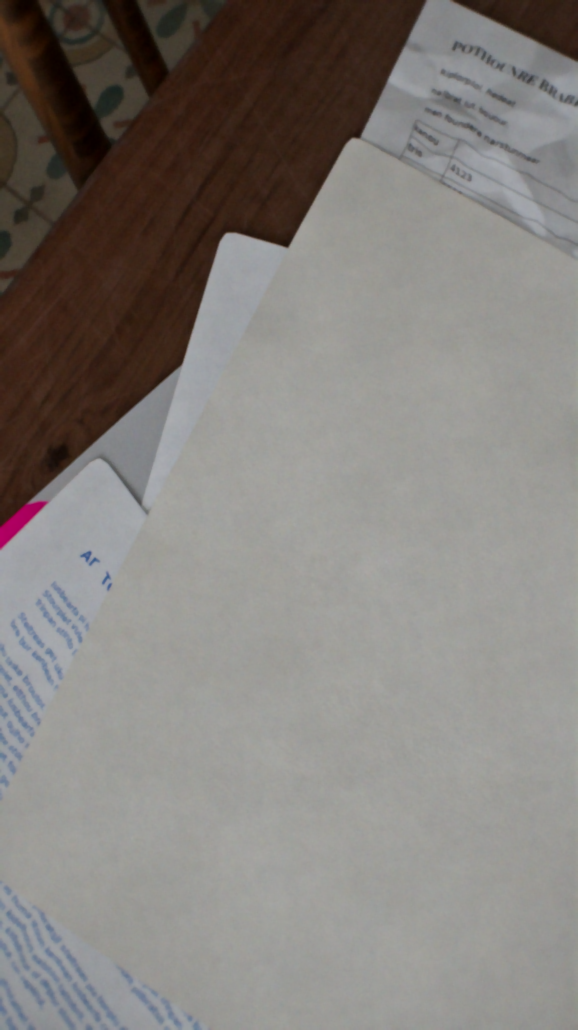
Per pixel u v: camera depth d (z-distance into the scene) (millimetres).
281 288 461
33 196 1343
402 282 461
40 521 440
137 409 451
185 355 458
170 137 483
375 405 447
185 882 402
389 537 433
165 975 393
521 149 478
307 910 399
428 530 434
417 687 418
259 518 437
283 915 398
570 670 420
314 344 454
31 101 632
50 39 606
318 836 405
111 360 458
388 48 493
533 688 418
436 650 422
